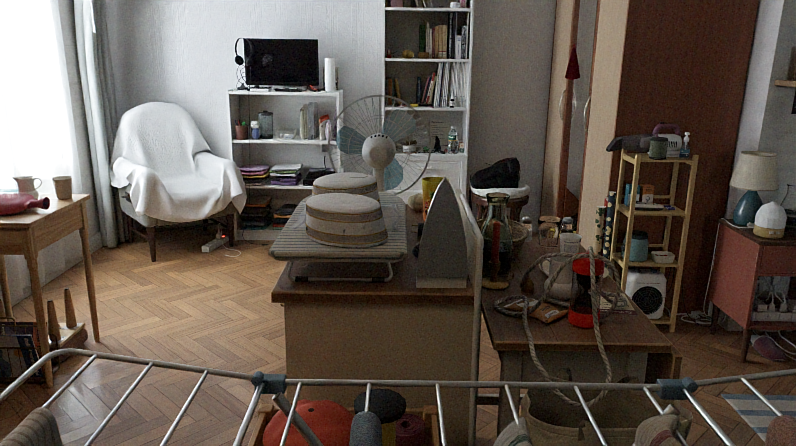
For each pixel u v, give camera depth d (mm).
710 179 3213
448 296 1365
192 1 4444
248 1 4443
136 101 4629
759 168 2828
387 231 1501
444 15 4438
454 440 1474
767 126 2958
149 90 4608
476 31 4493
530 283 1669
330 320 1394
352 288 1387
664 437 725
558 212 4273
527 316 1526
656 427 754
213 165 4335
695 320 3333
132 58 4549
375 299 1367
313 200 1424
